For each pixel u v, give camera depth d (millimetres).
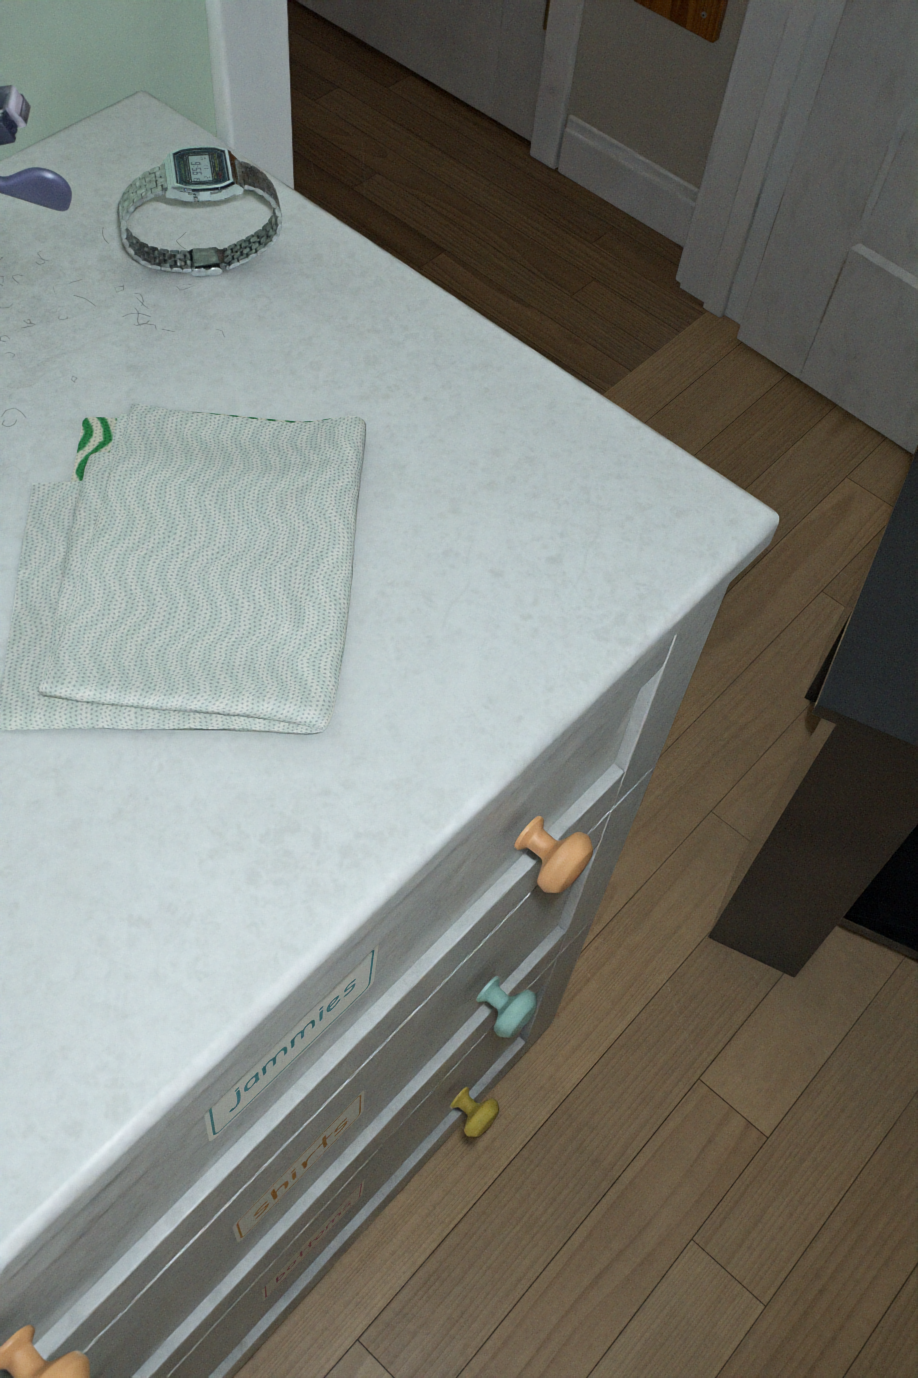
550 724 535
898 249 1578
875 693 940
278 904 484
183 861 491
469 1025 882
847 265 1638
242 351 640
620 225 1979
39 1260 464
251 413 618
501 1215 1191
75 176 704
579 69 1906
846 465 1737
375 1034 655
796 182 1619
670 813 1431
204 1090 490
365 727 528
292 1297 1007
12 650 535
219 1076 494
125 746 516
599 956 1335
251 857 493
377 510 591
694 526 599
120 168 711
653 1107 1254
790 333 1766
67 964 466
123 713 517
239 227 691
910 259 1575
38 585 552
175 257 667
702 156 1851
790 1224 1204
